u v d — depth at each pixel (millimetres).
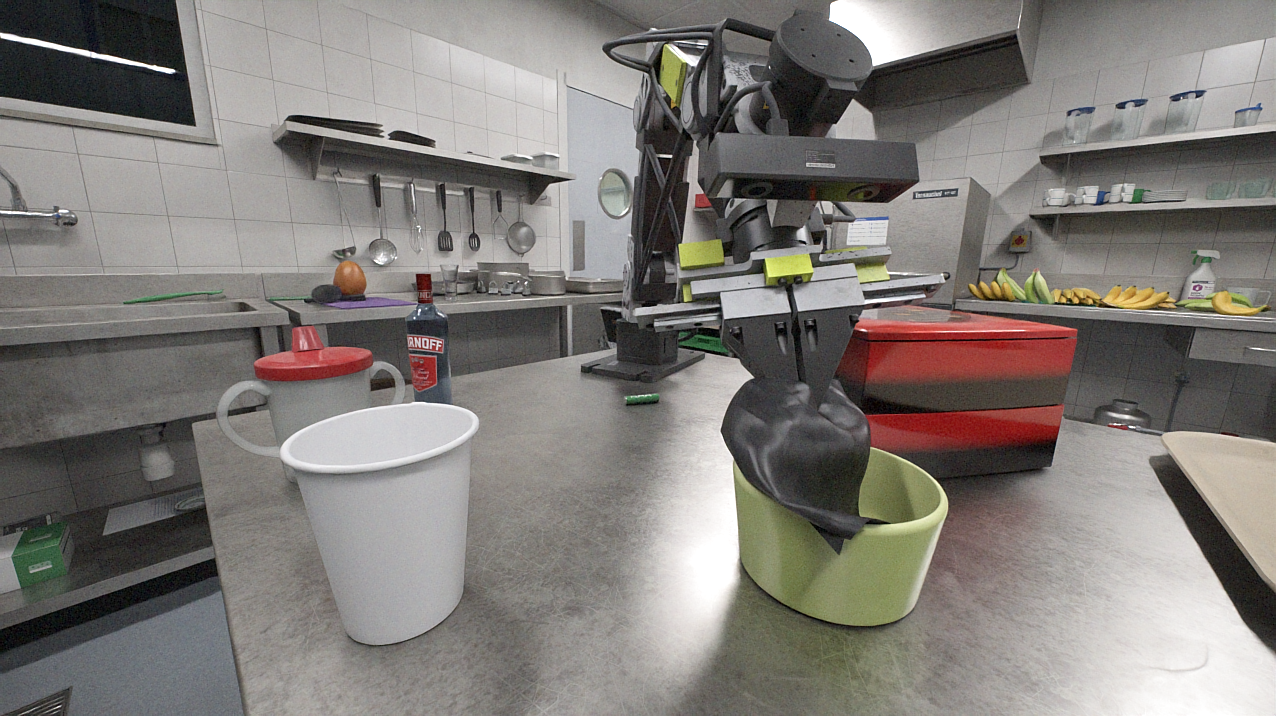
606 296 2262
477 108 2337
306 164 1864
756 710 175
